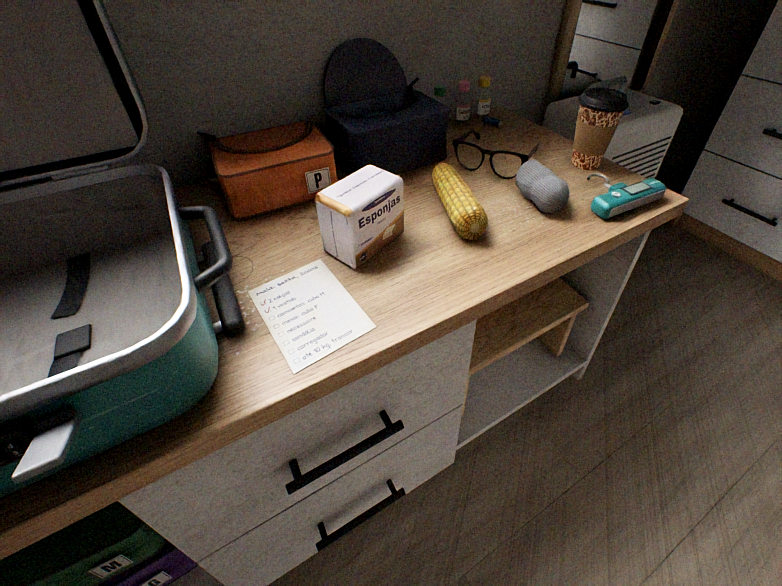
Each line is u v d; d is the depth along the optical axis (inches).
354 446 18.76
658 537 29.13
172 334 11.95
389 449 23.21
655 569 27.70
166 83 23.38
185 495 15.66
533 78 38.38
